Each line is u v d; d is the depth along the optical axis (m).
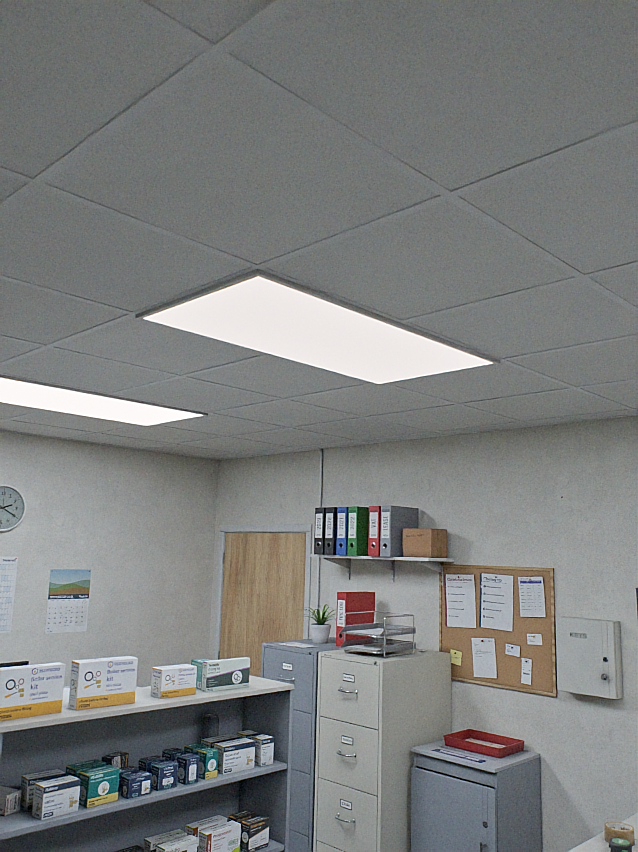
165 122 1.300
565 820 3.720
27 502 4.951
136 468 5.566
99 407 3.894
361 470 5.005
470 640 4.228
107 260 1.934
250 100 1.229
